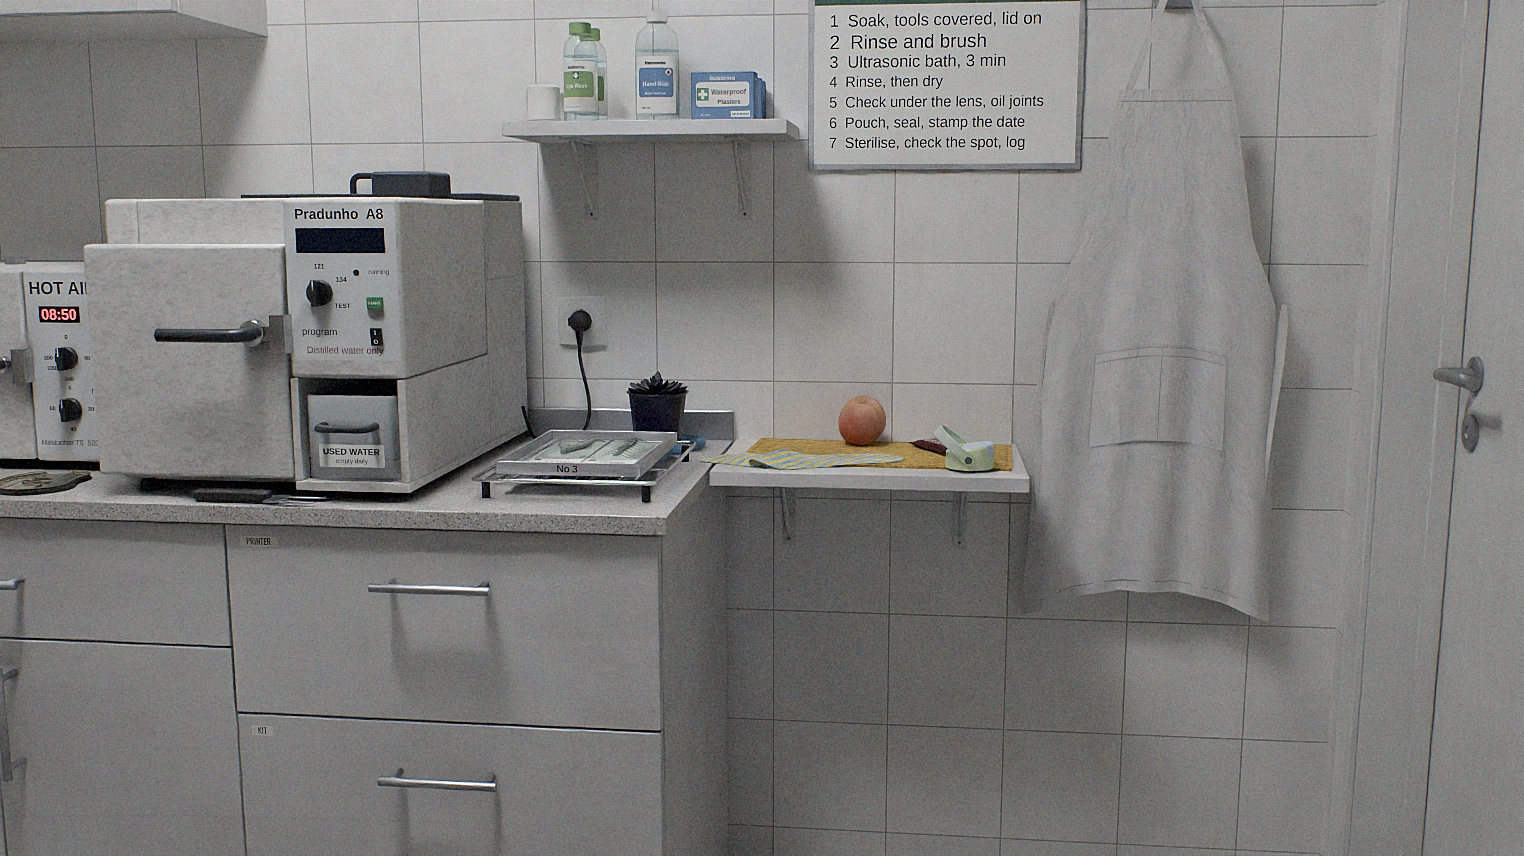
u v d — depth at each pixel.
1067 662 2.292
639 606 1.736
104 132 2.351
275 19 2.284
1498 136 1.877
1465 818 1.948
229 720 1.831
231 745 1.836
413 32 2.260
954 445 1.982
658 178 2.249
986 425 2.247
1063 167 2.163
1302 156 2.123
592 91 2.066
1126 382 2.144
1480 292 1.931
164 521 1.785
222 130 2.325
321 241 1.735
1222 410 2.137
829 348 2.258
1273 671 2.253
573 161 2.261
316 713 1.814
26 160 2.376
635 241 2.269
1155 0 2.104
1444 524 2.027
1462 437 1.970
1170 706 2.283
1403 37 1.940
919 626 2.313
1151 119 2.086
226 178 2.337
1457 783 1.980
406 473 1.770
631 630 1.742
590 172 2.257
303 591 1.789
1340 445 2.184
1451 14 1.927
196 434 1.795
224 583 1.800
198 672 1.825
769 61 2.198
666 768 1.795
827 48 2.178
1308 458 2.193
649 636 1.741
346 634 1.791
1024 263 2.199
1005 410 2.239
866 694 2.343
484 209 2.053
